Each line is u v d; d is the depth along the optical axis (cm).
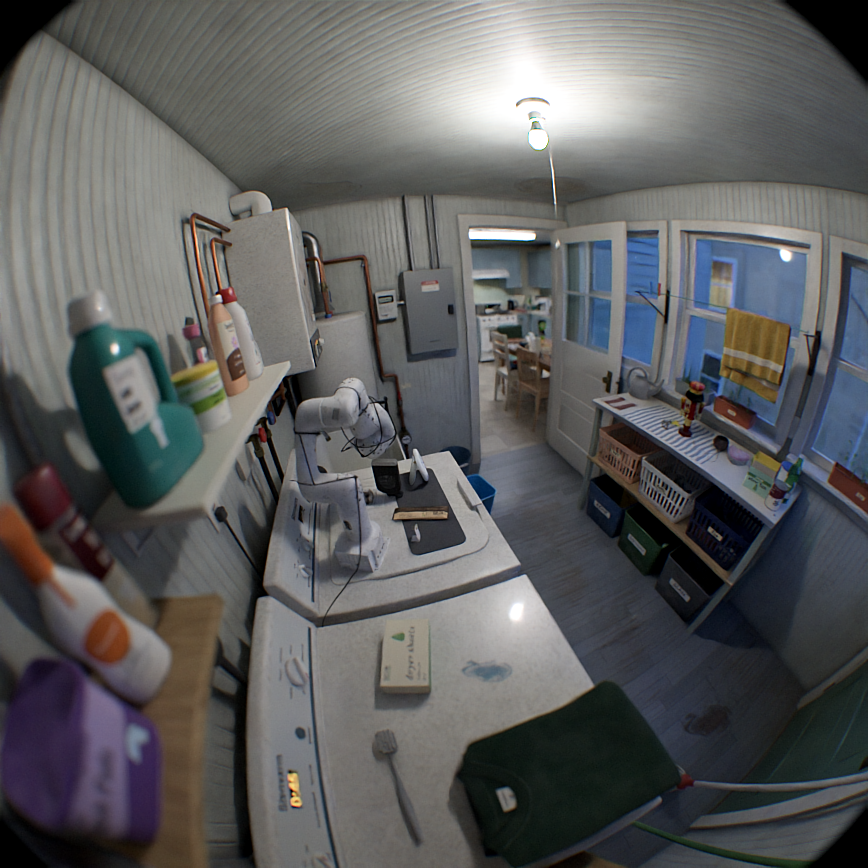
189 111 34.3
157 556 40.8
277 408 135.8
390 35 28.6
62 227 17.7
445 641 65.0
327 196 148.4
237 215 100.2
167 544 44.8
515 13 20.3
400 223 184.9
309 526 94.9
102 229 27.3
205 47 16.1
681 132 50.9
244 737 40.7
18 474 15.3
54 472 16.5
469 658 60.5
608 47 24.3
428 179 143.6
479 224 195.0
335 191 142.2
